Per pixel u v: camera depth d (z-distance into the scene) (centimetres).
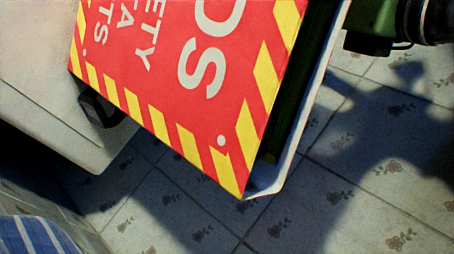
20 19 45.7
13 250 40.1
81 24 48.6
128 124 61.8
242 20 30.2
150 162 75.3
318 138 61.7
